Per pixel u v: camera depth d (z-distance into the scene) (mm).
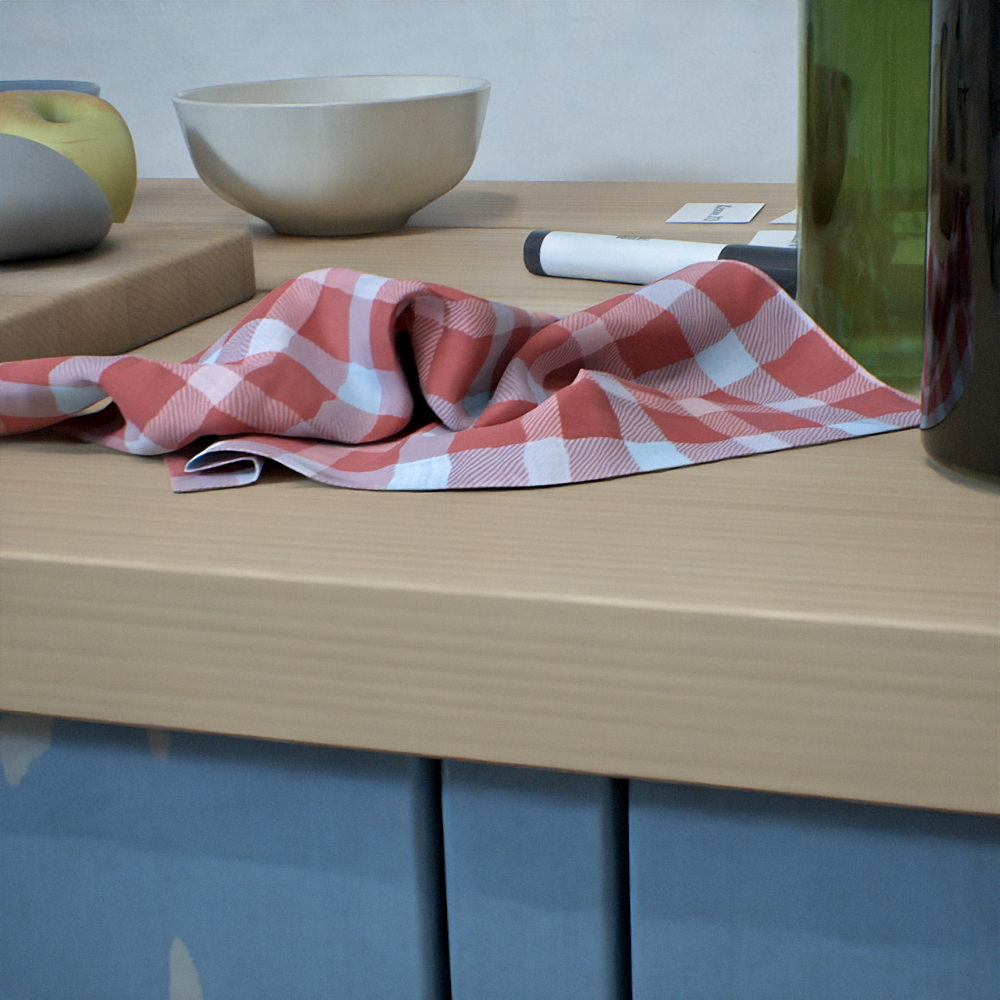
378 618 423
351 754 458
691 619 401
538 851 450
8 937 506
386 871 464
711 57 988
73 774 485
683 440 511
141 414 508
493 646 417
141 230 734
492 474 483
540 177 1033
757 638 397
